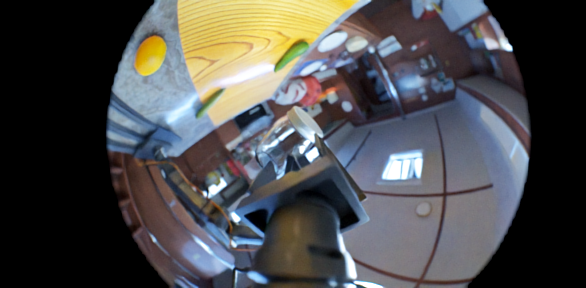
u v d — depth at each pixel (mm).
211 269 374
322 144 146
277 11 182
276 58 417
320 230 58
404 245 472
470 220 207
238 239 231
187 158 1137
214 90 322
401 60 1617
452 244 204
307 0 181
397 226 651
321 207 80
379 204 963
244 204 80
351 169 1776
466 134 716
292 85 1141
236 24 152
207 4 56
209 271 339
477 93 489
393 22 1258
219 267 455
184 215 480
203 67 193
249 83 473
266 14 175
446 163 756
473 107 658
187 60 129
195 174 1182
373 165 1566
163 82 101
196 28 84
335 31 547
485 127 403
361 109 2993
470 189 360
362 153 2007
